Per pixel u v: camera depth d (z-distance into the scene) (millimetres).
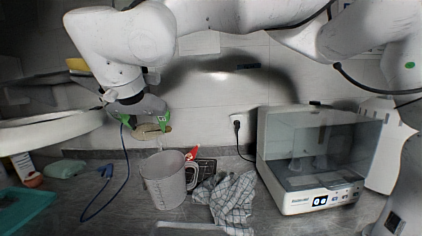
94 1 536
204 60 599
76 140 695
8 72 527
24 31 555
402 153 194
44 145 125
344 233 261
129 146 699
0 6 521
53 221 312
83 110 229
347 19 159
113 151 685
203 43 578
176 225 331
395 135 296
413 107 148
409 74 143
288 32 218
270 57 595
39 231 274
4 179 456
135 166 629
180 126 671
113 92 191
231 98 638
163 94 634
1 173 450
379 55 579
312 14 166
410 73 142
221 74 613
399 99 168
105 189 471
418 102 141
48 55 588
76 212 357
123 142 694
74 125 155
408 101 154
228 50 589
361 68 599
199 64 603
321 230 282
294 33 221
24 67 599
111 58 156
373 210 296
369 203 320
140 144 695
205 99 639
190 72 611
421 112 137
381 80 611
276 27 216
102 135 686
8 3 520
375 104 350
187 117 660
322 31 213
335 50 198
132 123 338
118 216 359
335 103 641
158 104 269
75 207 375
